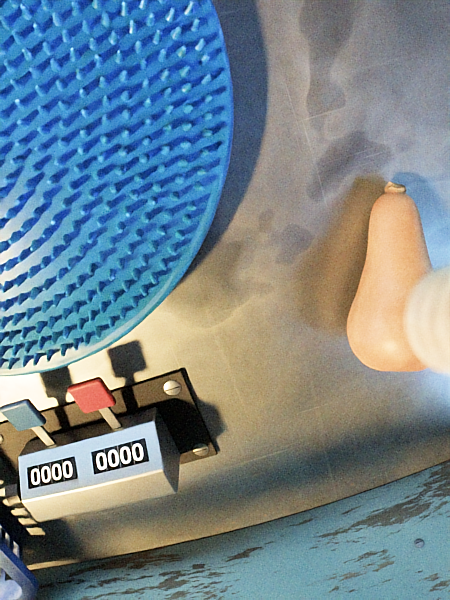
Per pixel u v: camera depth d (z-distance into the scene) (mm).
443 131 236
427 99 229
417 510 301
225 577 304
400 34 215
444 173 246
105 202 201
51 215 198
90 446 274
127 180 200
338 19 211
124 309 233
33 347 238
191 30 183
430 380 302
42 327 226
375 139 237
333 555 292
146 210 209
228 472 323
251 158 239
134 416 287
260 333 280
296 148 238
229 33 213
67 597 323
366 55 219
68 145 186
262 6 208
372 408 307
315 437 314
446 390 306
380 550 281
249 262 262
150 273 227
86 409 261
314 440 315
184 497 331
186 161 197
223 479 325
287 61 220
